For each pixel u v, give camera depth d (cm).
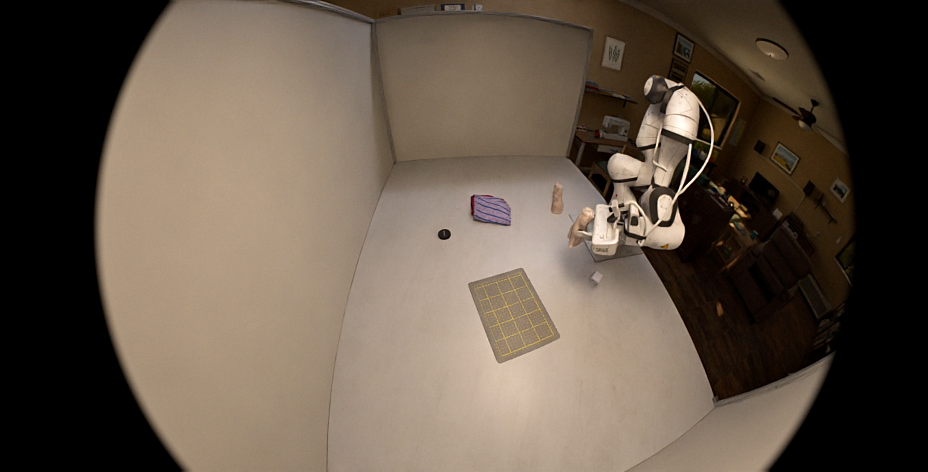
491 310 67.2
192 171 14.8
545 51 97.3
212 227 19.6
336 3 125.3
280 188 38.3
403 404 45.1
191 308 13.3
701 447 17.1
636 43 166.9
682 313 140.0
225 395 13.8
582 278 75.6
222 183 21.6
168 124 8.5
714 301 141.2
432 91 111.2
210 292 17.7
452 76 106.1
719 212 129.6
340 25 50.3
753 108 177.8
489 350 57.8
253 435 14.7
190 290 13.8
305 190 48.5
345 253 70.7
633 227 48.7
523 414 43.8
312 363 40.9
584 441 36.0
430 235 91.5
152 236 8.0
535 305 68.2
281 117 35.6
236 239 25.1
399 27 81.2
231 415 12.8
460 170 131.5
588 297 69.6
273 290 33.8
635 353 52.6
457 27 85.6
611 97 226.1
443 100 116.1
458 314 66.3
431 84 108.1
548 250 85.8
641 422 36.0
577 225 60.0
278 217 37.8
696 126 35.8
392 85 104.8
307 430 28.7
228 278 22.2
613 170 70.8
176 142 10.8
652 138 56.6
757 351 84.0
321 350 46.4
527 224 96.9
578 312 65.7
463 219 98.9
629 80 205.4
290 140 40.4
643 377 46.2
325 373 44.8
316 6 33.3
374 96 97.2
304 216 48.1
